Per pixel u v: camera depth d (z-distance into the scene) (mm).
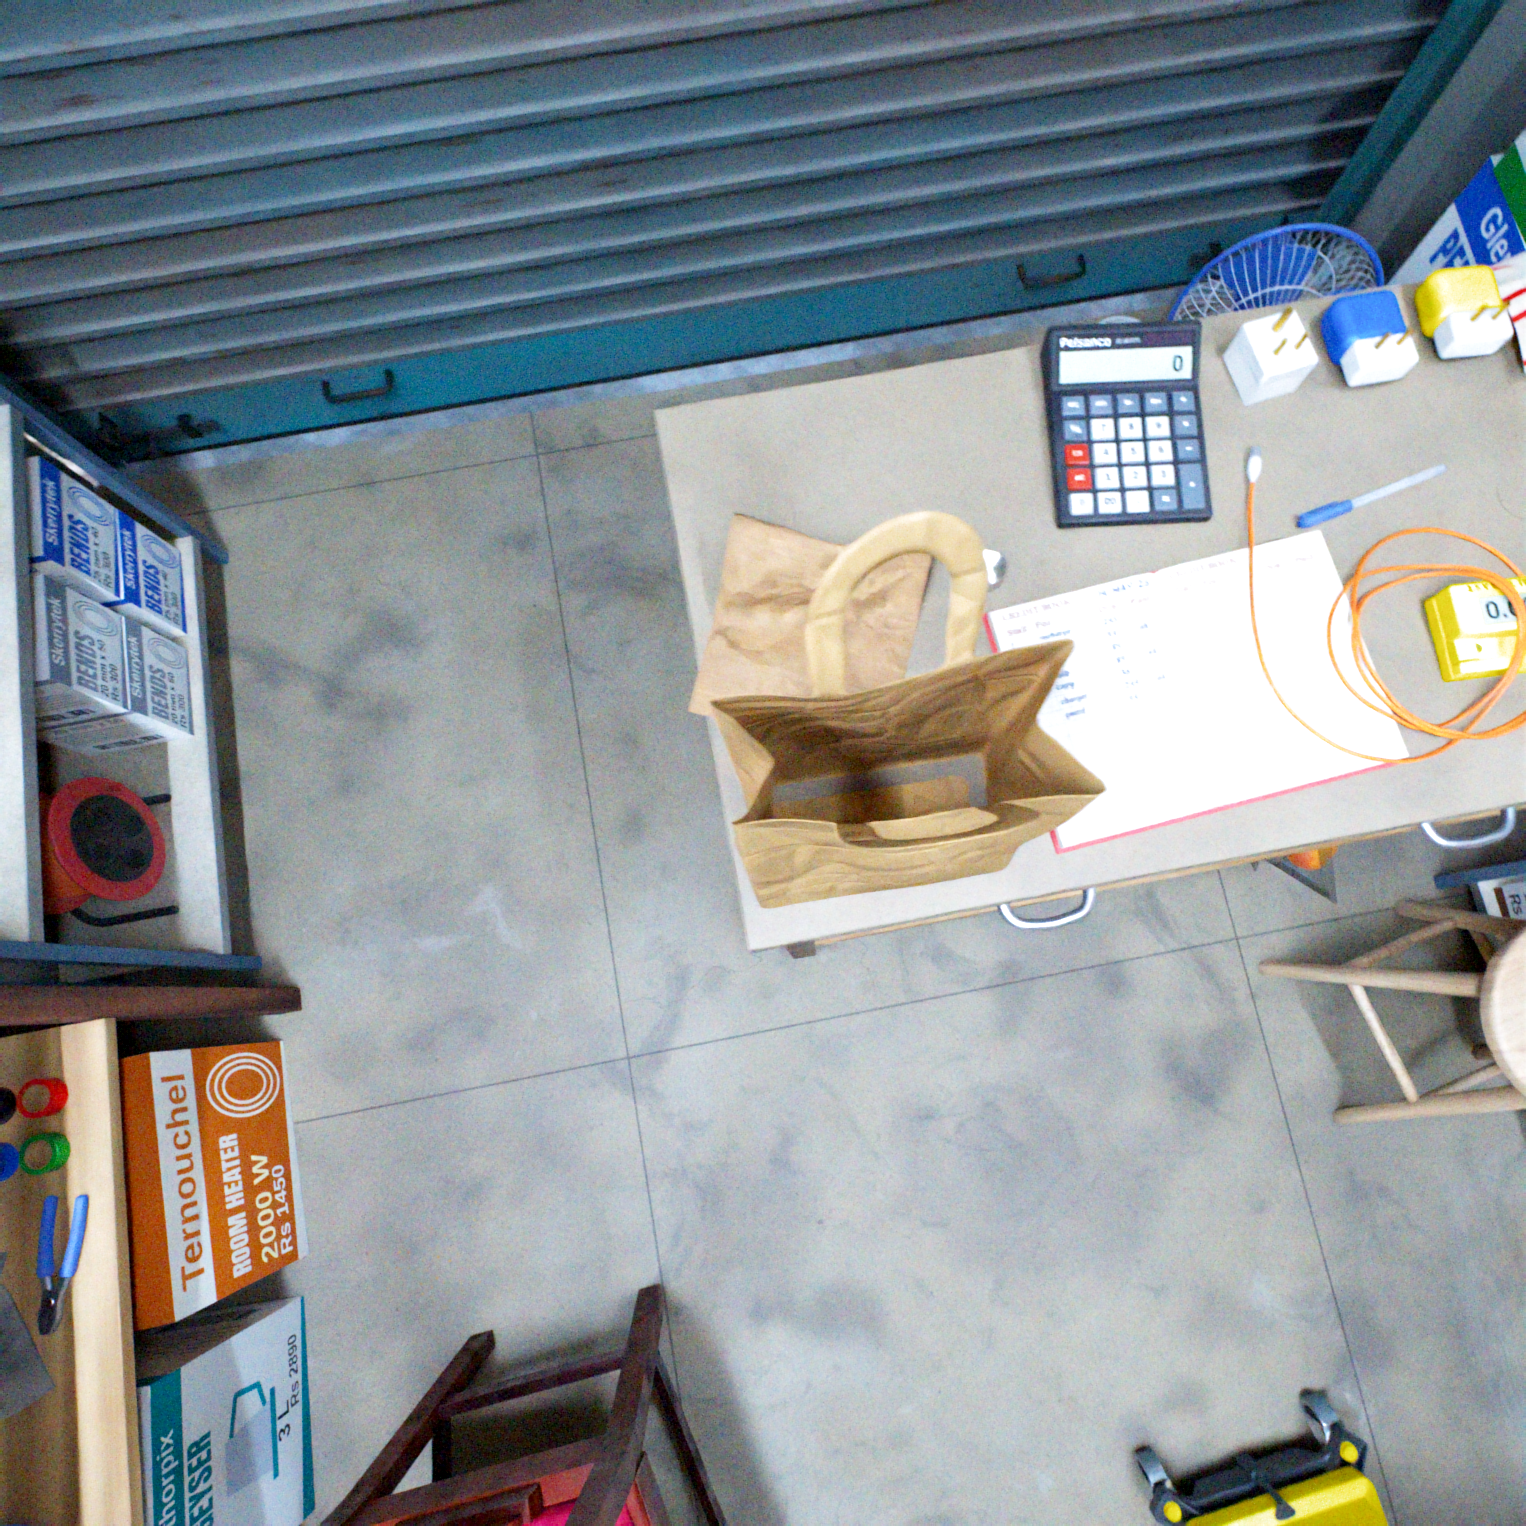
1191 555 675
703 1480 1240
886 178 1400
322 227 1299
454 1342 1410
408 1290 1423
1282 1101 1481
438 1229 1439
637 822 1556
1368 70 1376
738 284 1548
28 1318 1023
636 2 1093
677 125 1252
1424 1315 1425
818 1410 1396
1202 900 1538
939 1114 1474
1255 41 1294
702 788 1567
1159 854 635
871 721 503
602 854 1546
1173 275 1721
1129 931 1528
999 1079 1484
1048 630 654
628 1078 1481
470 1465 1379
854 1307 1422
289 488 1663
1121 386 679
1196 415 677
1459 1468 1387
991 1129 1470
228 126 1140
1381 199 1544
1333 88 1385
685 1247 1436
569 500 1661
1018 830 458
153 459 1671
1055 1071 1487
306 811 1556
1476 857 1554
